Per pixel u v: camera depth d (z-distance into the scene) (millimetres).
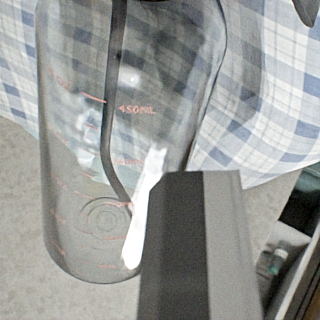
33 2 280
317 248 1895
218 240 51
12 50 333
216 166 319
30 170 503
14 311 447
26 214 484
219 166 317
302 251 1571
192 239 51
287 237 1541
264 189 522
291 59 224
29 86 362
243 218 53
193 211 54
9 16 303
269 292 1788
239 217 53
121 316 455
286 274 1703
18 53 332
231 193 57
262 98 253
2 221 479
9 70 356
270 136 273
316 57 216
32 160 508
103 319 452
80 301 456
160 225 53
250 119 272
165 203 55
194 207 55
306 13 161
